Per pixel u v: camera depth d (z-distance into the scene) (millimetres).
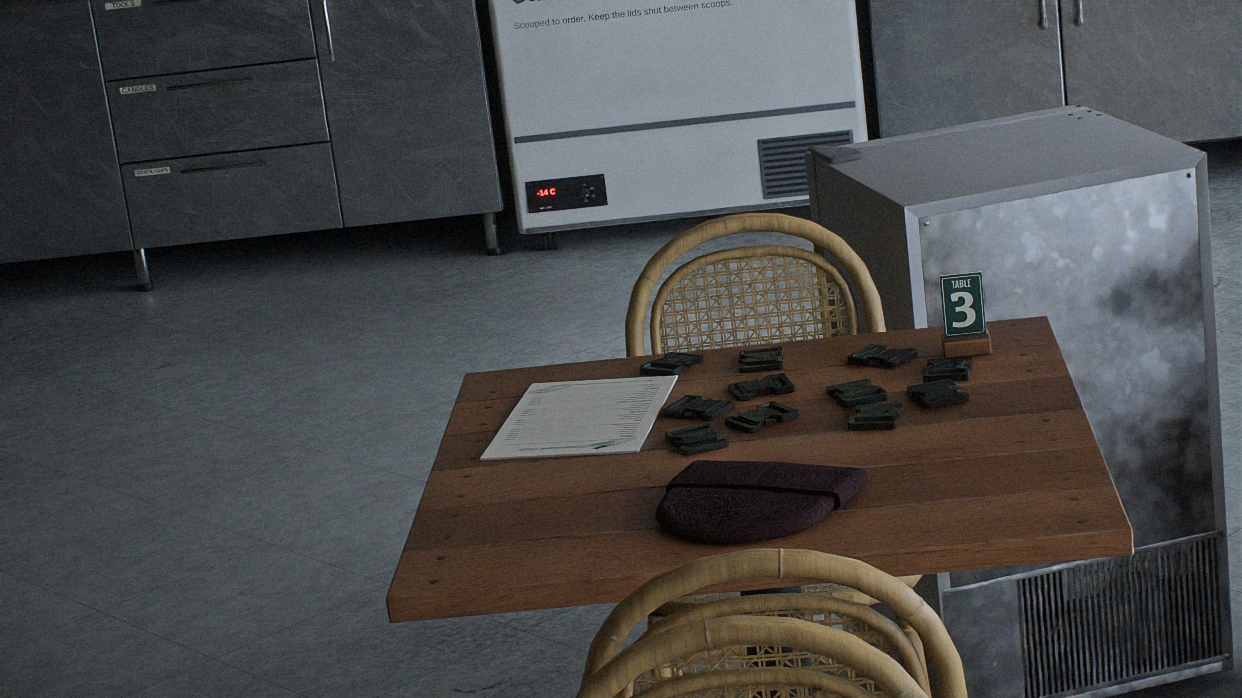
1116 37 6808
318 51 6947
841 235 3973
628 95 6925
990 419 3053
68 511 5464
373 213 7074
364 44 6935
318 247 7501
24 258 7162
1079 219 3736
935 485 2861
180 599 4883
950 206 3679
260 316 6826
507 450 3144
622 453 3093
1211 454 3893
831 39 6853
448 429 3266
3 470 5795
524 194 7021
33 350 6769
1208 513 3918
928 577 3866
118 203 7102
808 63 6875
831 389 3211
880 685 2250
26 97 7025
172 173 7069
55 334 6901
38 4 6947
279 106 6998
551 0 6859
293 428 5839
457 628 4581
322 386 6132
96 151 7061
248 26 6936
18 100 7029
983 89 6867
